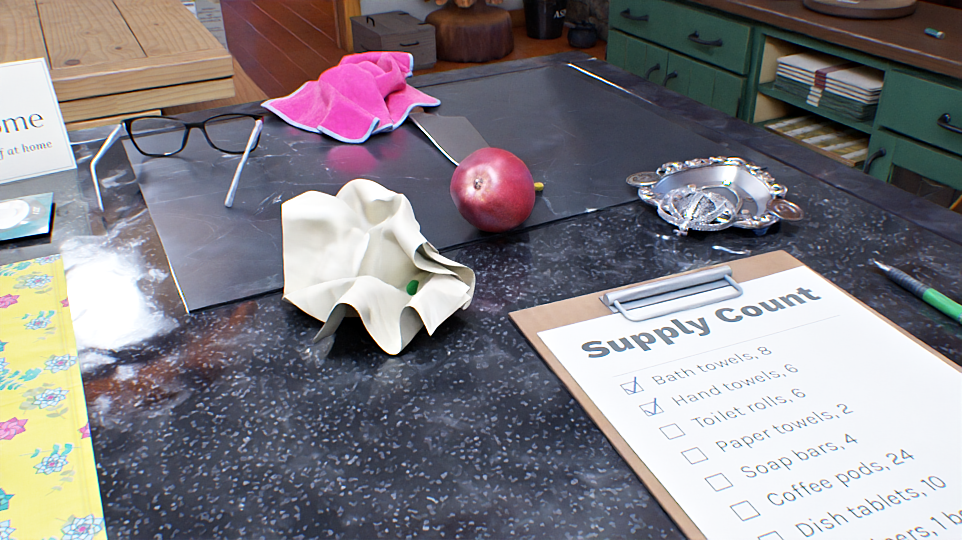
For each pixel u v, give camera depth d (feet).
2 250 2.218
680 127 2.912
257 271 2.083
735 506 1.372
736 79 7.391
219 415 1.617
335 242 1.937
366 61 3.065
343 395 1.664
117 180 2.608
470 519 1.377
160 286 2.043
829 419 1.557
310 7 18.358
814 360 1.717
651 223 2.296
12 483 1.462
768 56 7.288
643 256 2.136
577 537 1.341
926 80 5.772
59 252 2.203
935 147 5.897
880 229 2.245
